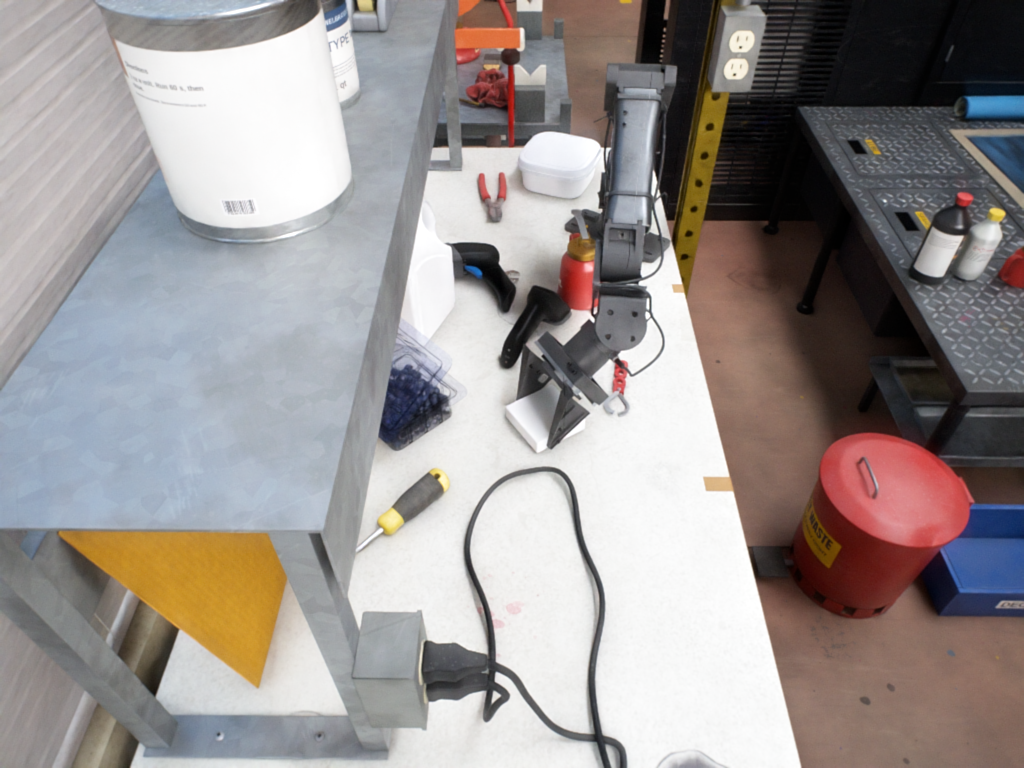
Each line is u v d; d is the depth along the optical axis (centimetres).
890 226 208.7
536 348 112.1
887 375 212.2
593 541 87.7
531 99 188.6
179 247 64.2
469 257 120.7
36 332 63.4
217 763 70.3
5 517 44.1
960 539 194.3
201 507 44.6
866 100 267.2
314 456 47.4
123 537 61.2
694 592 82.9
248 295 59.3
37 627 52.9
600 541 87.7
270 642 78.8
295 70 57.1
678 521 89.7
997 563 189.2
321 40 59.2
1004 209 214.8
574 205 141.1
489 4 494.0
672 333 114.4
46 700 64.8
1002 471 210.9
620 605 81.8
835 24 249.0
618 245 90.2
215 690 75.3
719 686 75.3
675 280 124.1
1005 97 252.4
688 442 98.6
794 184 292.5
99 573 60.7
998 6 241.1
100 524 43.8
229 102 55.6
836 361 243.9
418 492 89.3
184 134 57.5
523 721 73.0
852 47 253.9
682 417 101.9
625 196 90.3
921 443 193.9
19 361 61.2
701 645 78.5
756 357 245.5
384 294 62.1
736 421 225.1
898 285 192.1
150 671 77.9
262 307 58.2
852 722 161.6
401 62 93.1
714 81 107.1
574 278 114.7
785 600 182.5
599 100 387.1
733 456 215.3
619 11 483.1
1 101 58.8
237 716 73.1
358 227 66.3
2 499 45.1
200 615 68.7
